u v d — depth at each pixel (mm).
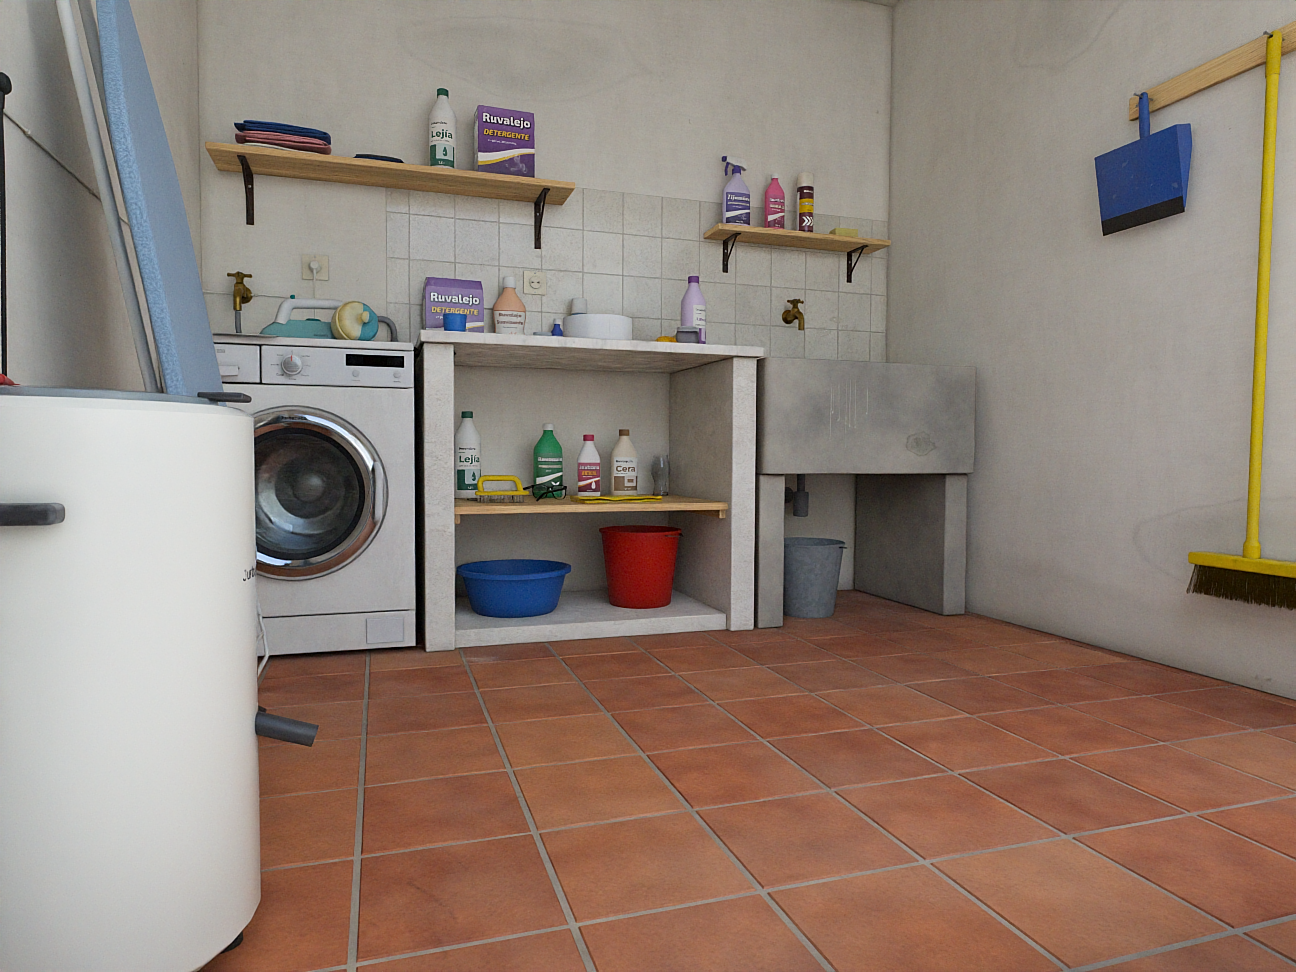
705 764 1442
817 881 1054
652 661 2153
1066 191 2444
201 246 2532
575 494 2940
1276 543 1880
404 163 2522
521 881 1046
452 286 2643
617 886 1036
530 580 2434
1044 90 2521
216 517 817
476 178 2600
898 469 2645
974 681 1980
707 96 3033
